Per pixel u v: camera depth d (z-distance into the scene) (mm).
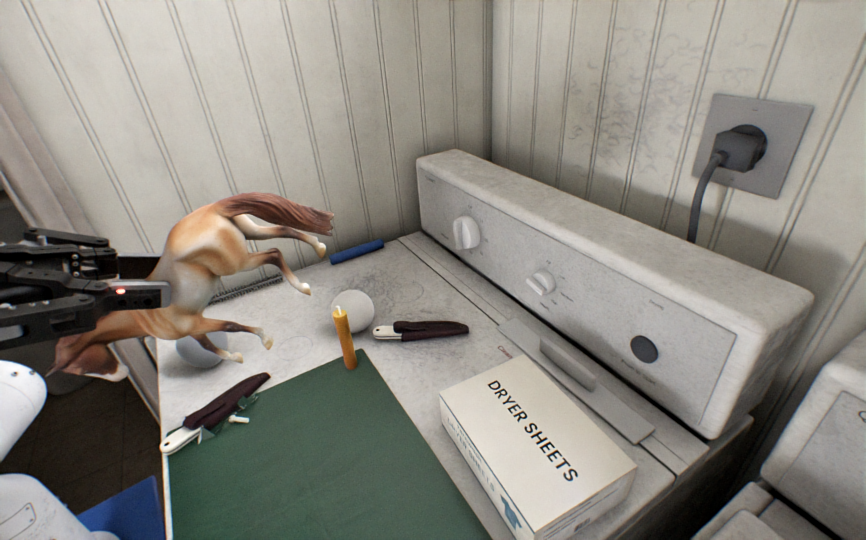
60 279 295
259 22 673
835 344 546
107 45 593
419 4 790
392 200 947
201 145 706
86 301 290
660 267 490
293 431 537
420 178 891
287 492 469
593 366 600
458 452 499
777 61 501
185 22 626
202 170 723
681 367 481
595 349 596
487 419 465
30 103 578
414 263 866
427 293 774
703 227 644
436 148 947
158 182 697
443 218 861
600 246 540
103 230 687
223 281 827
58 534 494
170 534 440
